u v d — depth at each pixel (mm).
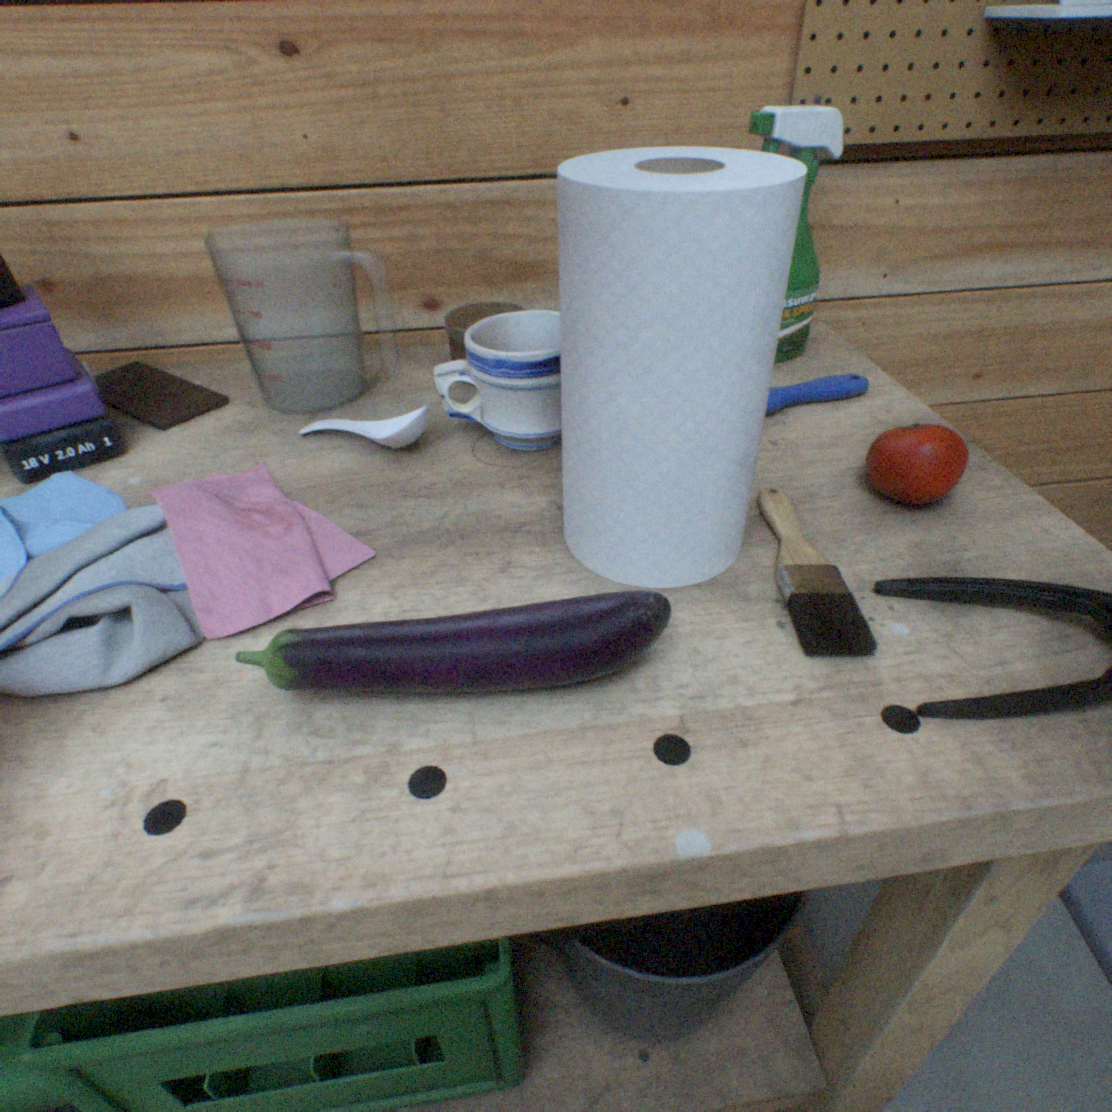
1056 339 903
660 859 310
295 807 332
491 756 353
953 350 891
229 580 454
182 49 610
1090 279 860
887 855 335
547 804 331
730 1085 765
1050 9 585
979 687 381
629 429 389
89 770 351
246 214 692
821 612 415
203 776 347
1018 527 495
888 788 334
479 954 781
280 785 342
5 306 544
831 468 562
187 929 290
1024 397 958
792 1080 767
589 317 368
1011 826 335
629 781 340
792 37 668
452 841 317
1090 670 389
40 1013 593
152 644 395
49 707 384
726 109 696
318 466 582
